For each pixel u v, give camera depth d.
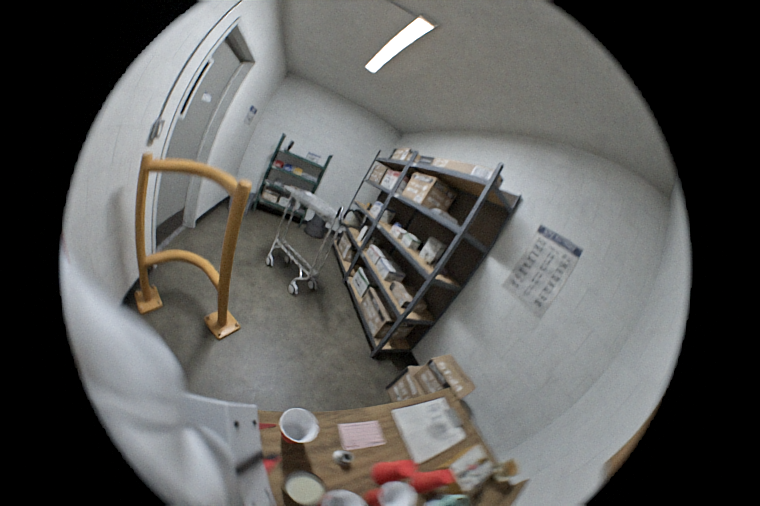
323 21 0.747
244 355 1.066
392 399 1.355
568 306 0.857
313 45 1.216
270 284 1.848
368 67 1.445
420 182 1.898
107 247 0.303
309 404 1.036
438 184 1.743
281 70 1.800
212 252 1.659
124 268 0.514
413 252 1.815
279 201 3.184
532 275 1.147
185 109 0.684
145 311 0.668
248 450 0.087
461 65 0.921
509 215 1.370
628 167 0.373
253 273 1.825
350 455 0.325
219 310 1.036
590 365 0.581
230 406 0.093
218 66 0.664
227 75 0.903
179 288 1.065
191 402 0.078
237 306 1.368
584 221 0.825
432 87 1.477
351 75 1.854
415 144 2.991
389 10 0.527
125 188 0.365
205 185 1.677
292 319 1.632
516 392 0.966
